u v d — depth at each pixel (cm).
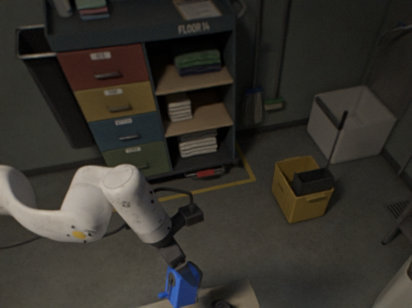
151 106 175.0
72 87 155.9
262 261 200.9
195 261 200.7
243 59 213.9
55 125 214.0
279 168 214.6
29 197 50.5
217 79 176.8
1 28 166.7
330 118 231.9
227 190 233.6
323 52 227.0
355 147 240.3
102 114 170.8
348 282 193.3
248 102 233.9
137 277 194.4
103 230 48.1
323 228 215.3
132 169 45.5
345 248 206.7
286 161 210.8
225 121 200.5
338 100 254.1
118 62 152.6
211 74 179.4
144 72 159.5
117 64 153.2
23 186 49.5
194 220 58.5
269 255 203.3
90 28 150.4
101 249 205.3
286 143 262.6
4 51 174.7
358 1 206.7
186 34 151.1
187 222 57.9
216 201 227.7
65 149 230.2
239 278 194.3
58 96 163.9
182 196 230.2
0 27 166.3
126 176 44.8
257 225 216.3
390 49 221.1
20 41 156.9
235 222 217.5
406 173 235.4
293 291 189.9
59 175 241.2
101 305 184.4
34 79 155.8
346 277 195.2
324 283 192.8
